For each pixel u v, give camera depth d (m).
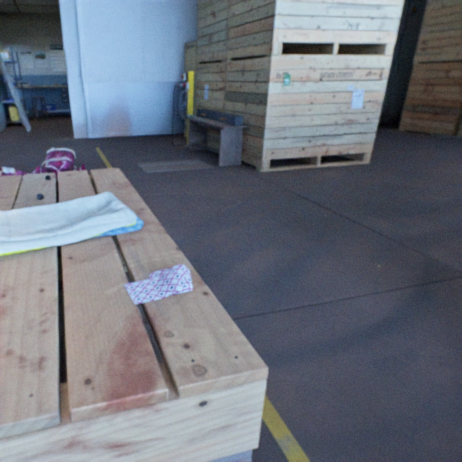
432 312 1.791
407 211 3.130
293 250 2.458
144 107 7.252
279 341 1.612
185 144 6.479
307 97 4.298
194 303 0.596
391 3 4.129
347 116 4.533
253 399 0.474
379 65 4.385
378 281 2.070
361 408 1.279
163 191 3.791
